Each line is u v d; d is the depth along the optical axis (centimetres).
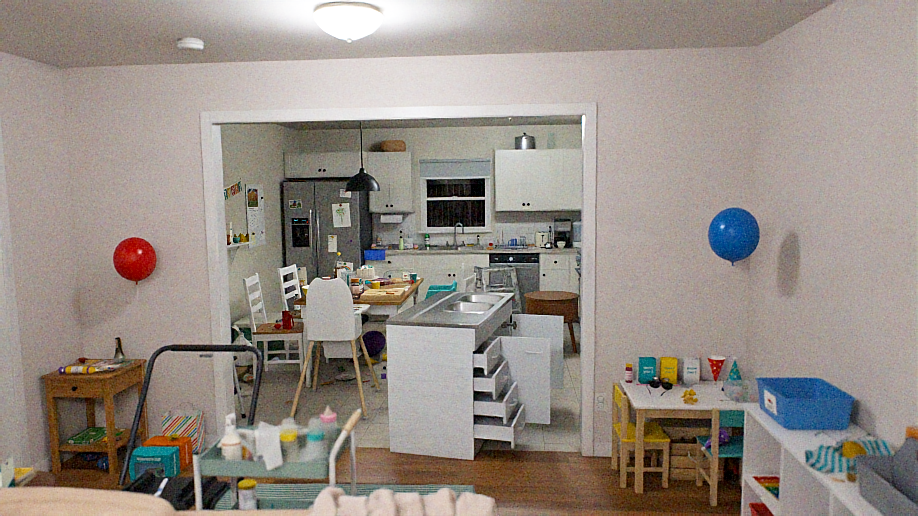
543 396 426.9
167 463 375.6
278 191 784.1
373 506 196.0
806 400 254.0
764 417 271.9
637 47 370.3
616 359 397.7
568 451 412.7
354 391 541.0
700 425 397.8
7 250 361.3
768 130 356.1
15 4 270.0
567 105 382.7
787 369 332.7
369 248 832.0
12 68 366.9
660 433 366.7
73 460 409.0
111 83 405.4
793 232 324.9
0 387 367.1
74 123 410.2
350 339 487.2
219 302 414.1
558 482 369.7
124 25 306.3
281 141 795.0
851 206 269.3
